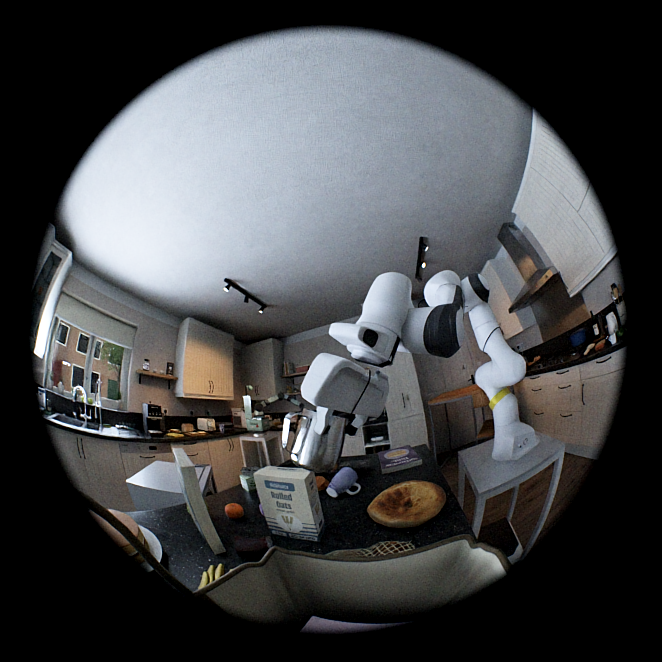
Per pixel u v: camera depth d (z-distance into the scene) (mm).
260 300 2105
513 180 523
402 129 508
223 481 1322
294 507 254
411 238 1459
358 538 204
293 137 569
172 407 1532
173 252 1055
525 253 897
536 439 210
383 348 258
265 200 953
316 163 763
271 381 2773
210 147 457
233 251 1306
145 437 770
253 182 798
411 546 119
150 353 1430
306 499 259
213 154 510
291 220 1165
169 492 298
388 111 400
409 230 1362
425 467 485
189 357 1767
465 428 1809
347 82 231
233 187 783
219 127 360
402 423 1733
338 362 221
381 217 1226
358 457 812
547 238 466
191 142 360
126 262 825
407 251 1635
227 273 1533
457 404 1990
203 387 1851
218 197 808
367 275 1976
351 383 253
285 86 231
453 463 1397
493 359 413
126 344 1084
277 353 3077
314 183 903
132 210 487
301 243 1407
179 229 891
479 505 185
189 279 1429
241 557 108
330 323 3120
